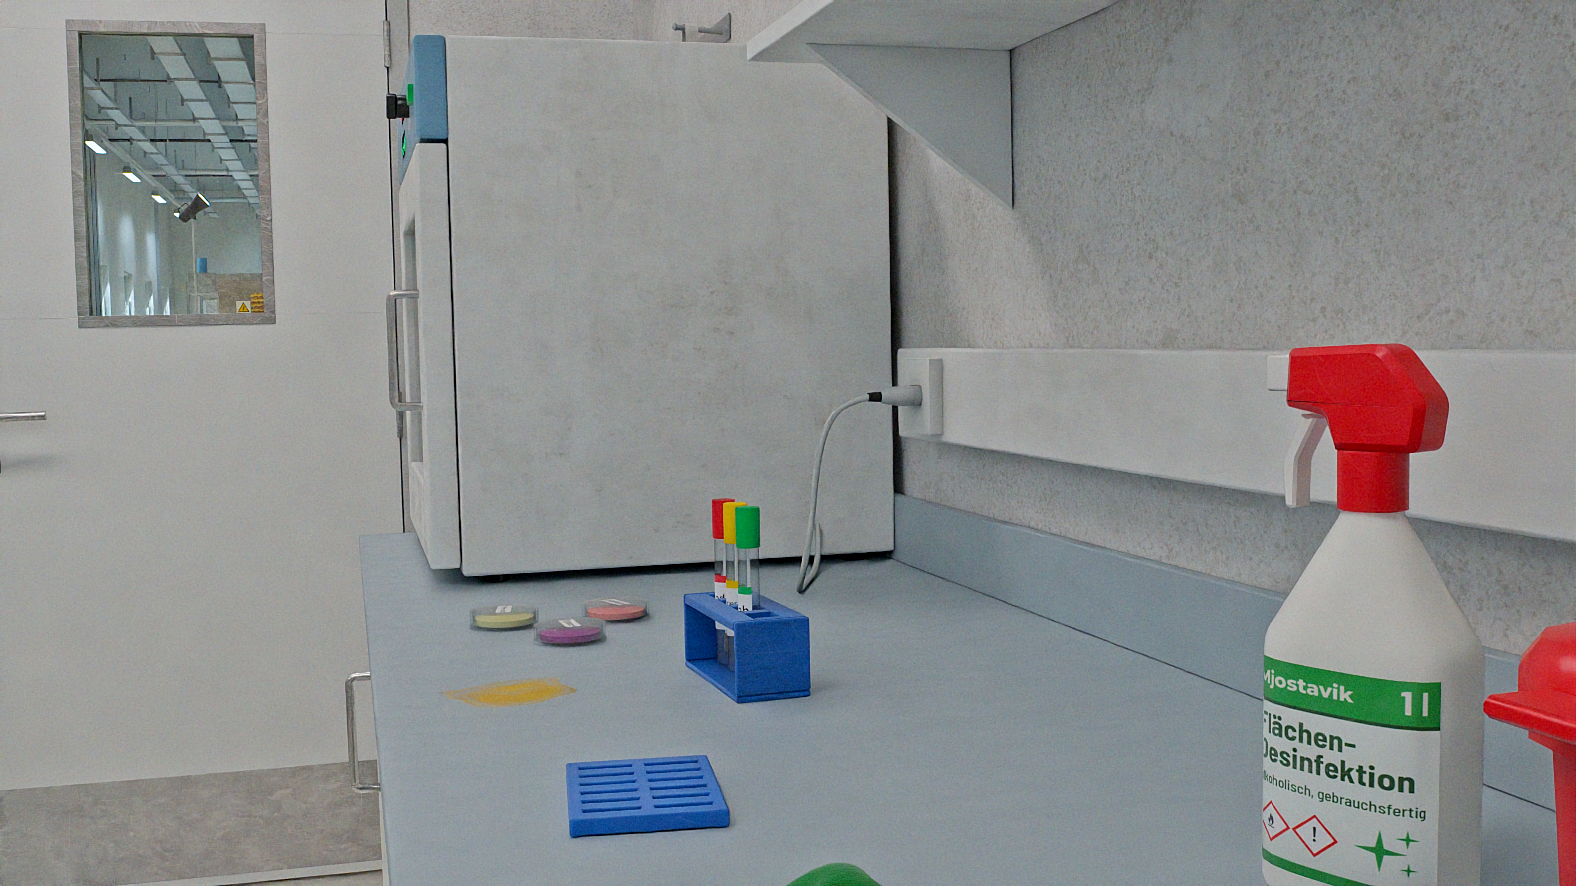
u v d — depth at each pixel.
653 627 1.494
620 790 0.918
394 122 3.366
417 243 1.755
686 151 1.800
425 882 0.793
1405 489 0.714
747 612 1.212
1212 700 1.149
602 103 1.770
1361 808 0.703
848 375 1.871
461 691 1.233
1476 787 0.701
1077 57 1.429
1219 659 1.197
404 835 0.870
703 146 1.805
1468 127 0.935
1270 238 1.144
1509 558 0.916
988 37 1.492
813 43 1.507
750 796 0.934
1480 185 0.927
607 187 1.777
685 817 0.870
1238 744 1.025
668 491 1.818
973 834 0.853
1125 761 0.991
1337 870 0.714
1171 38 1.267
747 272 1.829
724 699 1.189
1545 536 0.815
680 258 1.806
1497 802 0.883
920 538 1.817
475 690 1.235
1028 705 1.148
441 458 1.746
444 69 1.720
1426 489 0.905
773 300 1.839
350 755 1.723
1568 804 0.399
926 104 1.542
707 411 1.825
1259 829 0.848
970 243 1.690
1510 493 0.838
